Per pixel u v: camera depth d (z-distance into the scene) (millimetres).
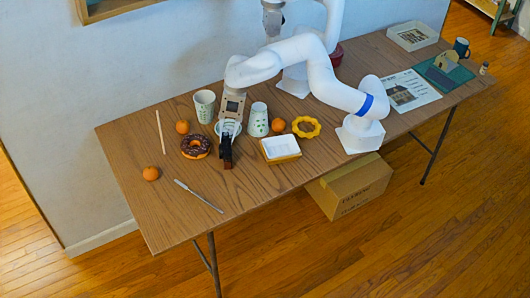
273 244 2034
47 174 1499
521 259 1967
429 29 2005
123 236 2018
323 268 1950
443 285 1882
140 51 1386
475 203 2234
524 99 2967
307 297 1846
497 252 2005
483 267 1944
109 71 1367
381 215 2168
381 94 1215
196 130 1477
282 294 1853
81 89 1347
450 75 1791
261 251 2004
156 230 1195
